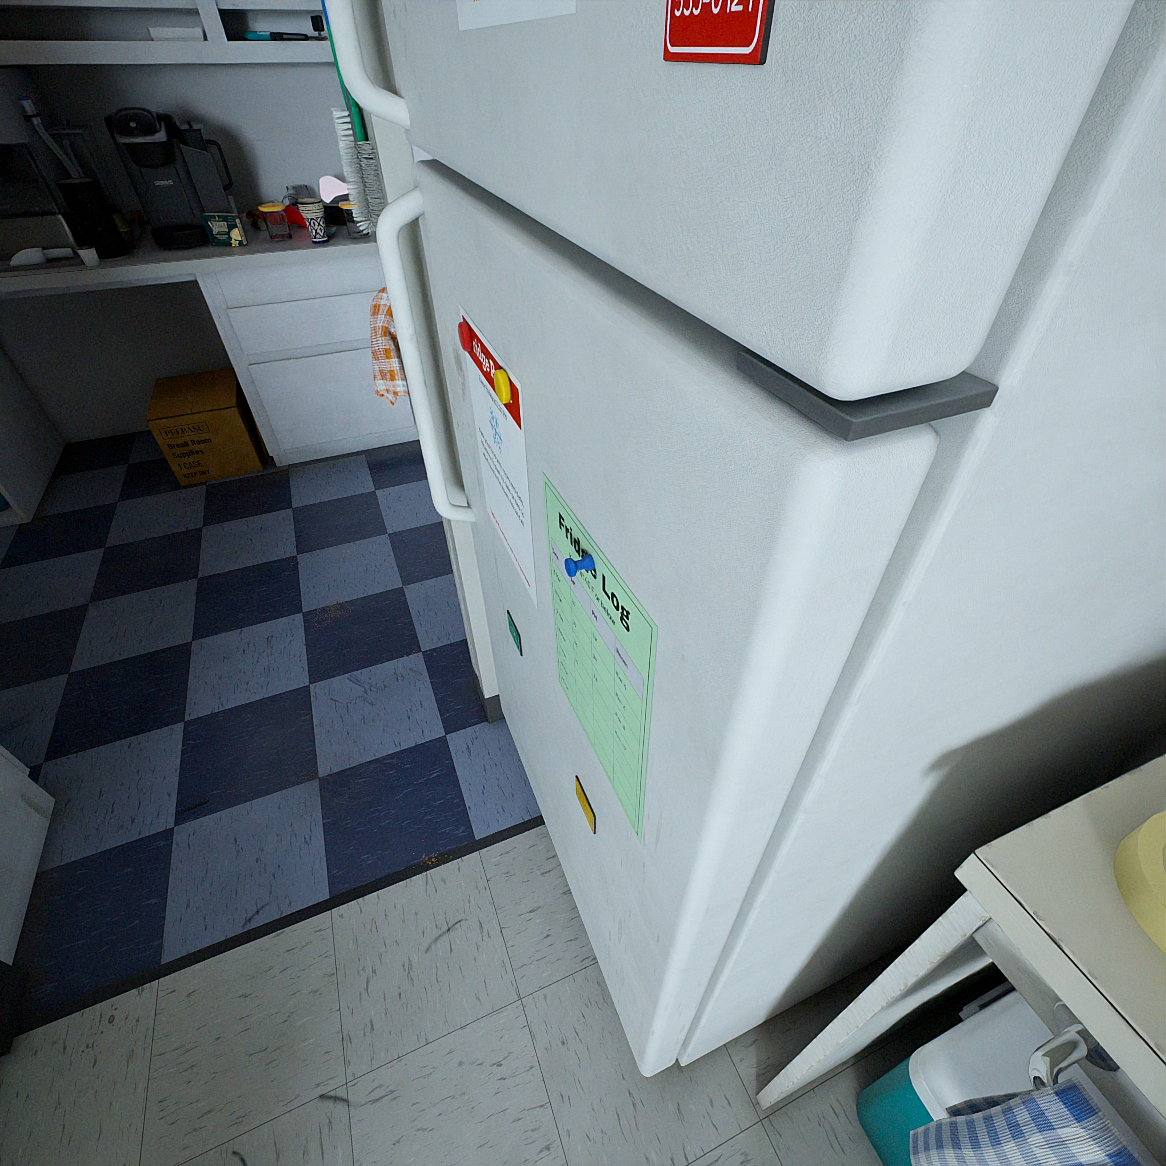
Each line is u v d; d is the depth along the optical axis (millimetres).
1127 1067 329
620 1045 1044
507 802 1377
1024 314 202
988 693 413
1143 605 422
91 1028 1072
